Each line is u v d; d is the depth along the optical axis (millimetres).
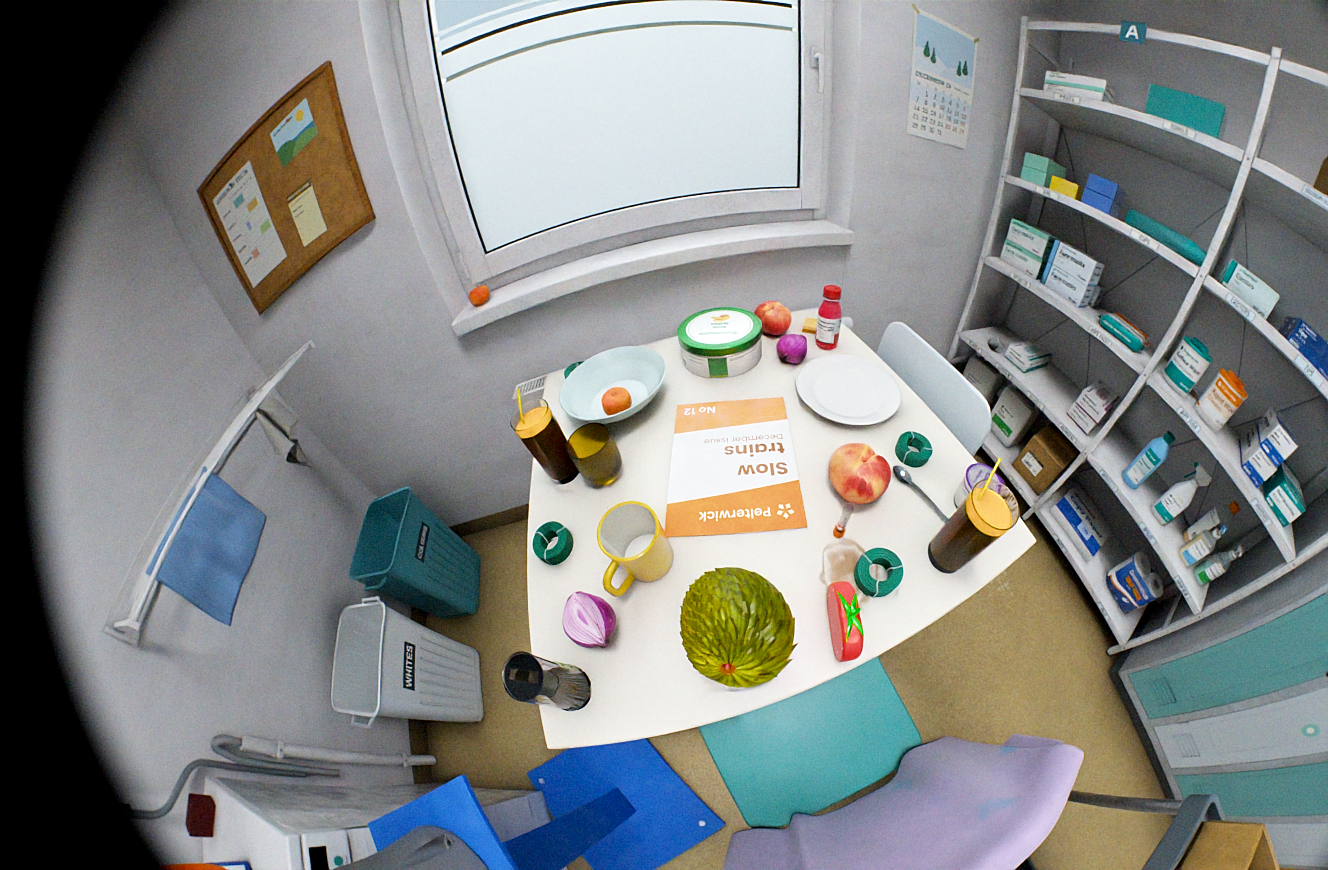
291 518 362
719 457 561
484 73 321
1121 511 927
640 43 428
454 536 977
